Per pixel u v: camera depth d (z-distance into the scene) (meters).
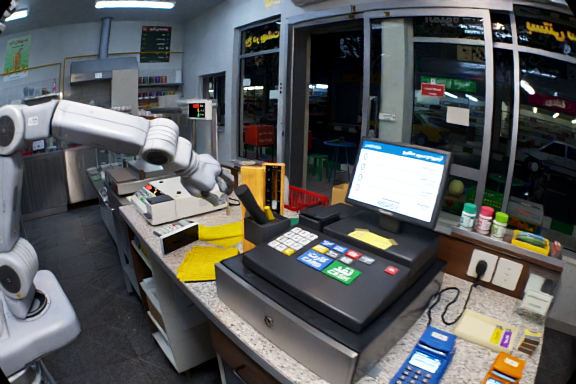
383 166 0.714
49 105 0.405
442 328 0.608
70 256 2.439
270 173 0.926
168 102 4.964
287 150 3.300
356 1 2.324
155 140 0.521
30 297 0.483
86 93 3.856
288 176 3.399
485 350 0.504
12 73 2.737
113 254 2.615
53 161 3.284
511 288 0.670
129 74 3.021
